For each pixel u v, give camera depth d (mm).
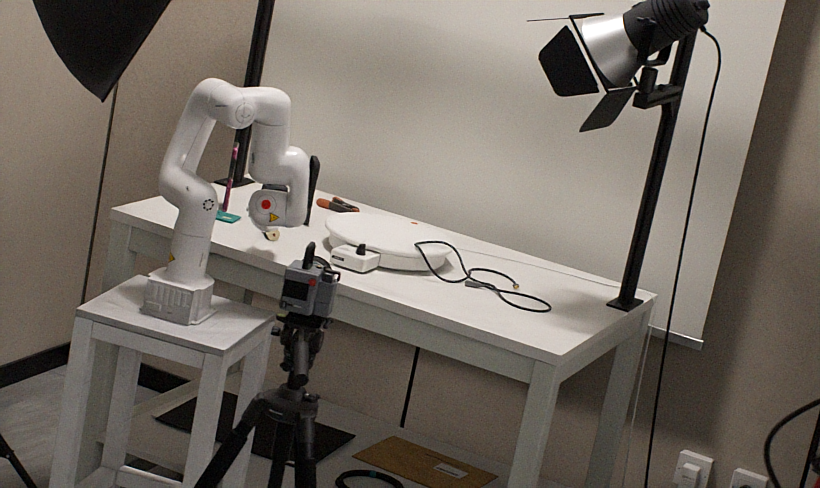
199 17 4878
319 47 4651
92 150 5009
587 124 3768
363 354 4830
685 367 4459
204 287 3706
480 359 3741
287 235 4119
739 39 4195
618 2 4302
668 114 3986
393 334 3816
